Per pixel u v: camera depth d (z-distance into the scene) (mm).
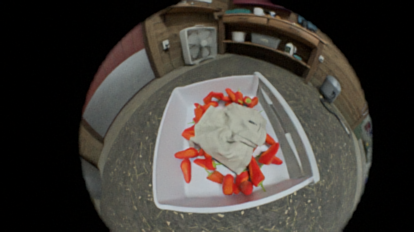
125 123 416
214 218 225
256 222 214
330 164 284
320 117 460
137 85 554
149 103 489
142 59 377
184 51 604
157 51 418
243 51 1187
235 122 297
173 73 738
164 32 254
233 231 200
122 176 245
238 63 820
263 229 196
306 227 153
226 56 1039
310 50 393
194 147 294
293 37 368
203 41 604
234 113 301
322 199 204
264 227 200
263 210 234
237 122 298
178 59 743
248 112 336
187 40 462
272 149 216
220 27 596
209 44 705
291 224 186
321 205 189
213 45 779
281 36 518
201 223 213
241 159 240
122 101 466
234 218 225
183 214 223
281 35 497
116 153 300
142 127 387
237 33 688
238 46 1118
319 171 277
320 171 277
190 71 705
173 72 758
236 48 1179
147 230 145
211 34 615
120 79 286
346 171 225
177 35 416
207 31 508
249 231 198
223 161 251
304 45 395
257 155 269
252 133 256
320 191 229
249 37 836
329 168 275
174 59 698
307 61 621
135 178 258
